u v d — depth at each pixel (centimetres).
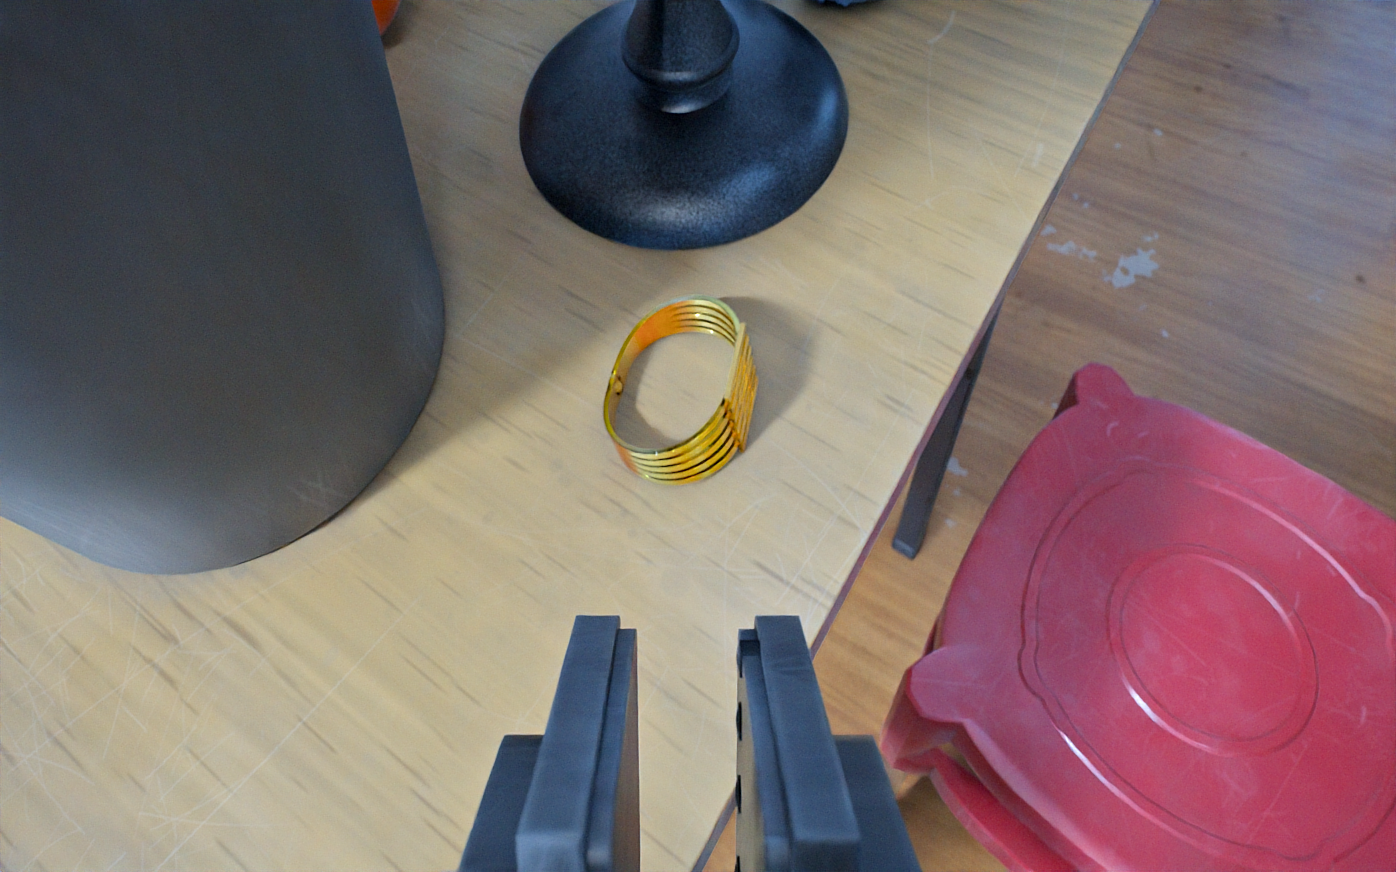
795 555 29.6
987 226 36.1
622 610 29.0
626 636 9.9
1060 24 42.0
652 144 37.1
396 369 30.4
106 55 17.0
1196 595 57.2
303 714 27.9
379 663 28.6
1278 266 129.4
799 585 29.0
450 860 25.6
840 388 32.7
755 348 33.8
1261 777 51.7
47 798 27.1
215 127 19.8
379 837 26.0
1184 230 133.8
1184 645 55.7
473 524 30.8
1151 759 52.5
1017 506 60.8
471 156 39.9
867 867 7.5
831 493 30.6
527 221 37.7
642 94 38.2
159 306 20.8
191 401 23.3
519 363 34.1
